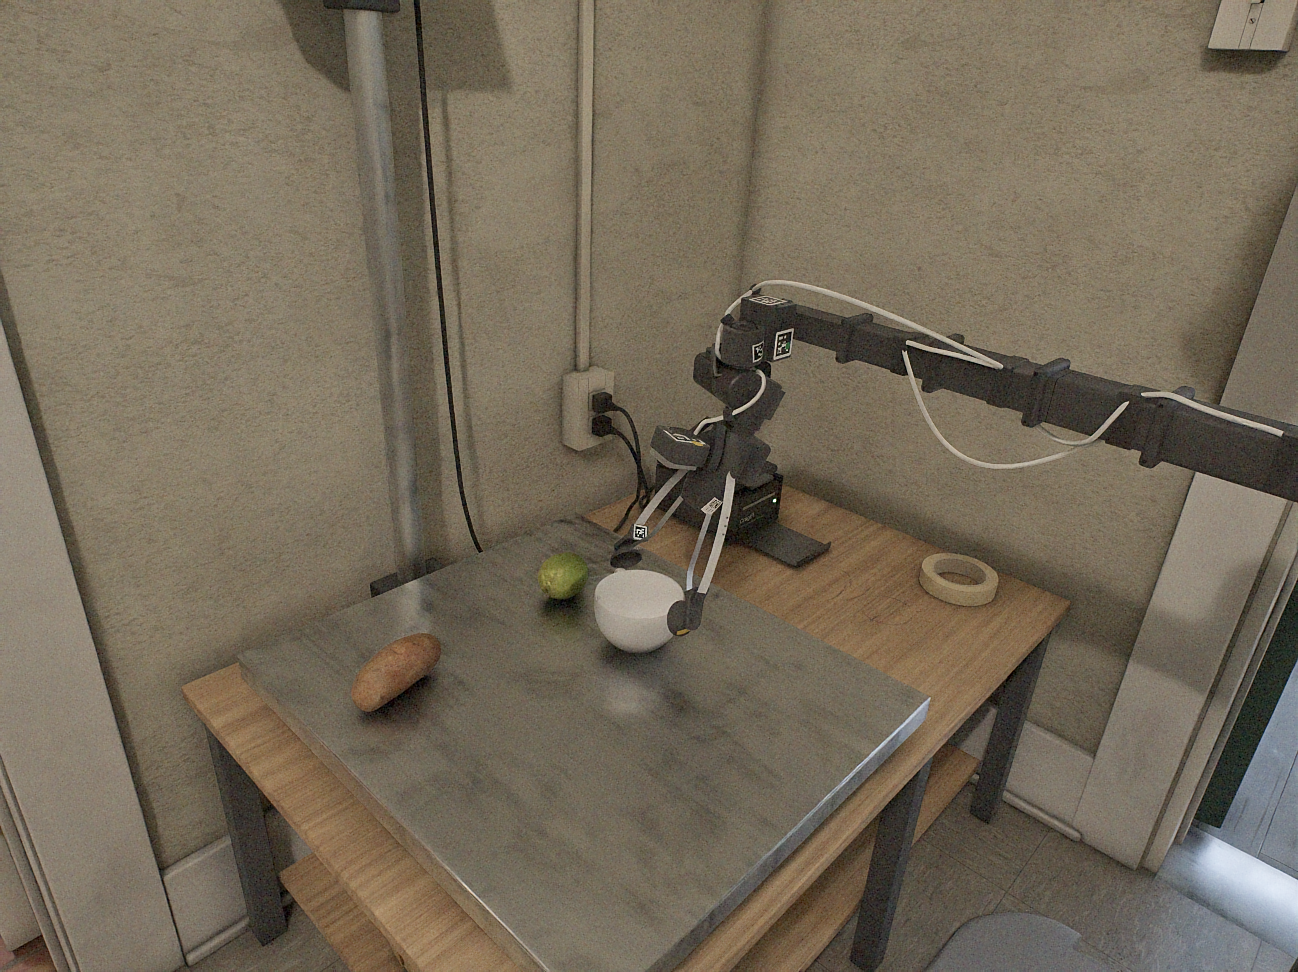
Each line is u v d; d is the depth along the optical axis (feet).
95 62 2.585
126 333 2.888
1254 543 3.714
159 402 3.037
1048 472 4.302
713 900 2.329
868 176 4.495
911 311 4.550
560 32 3.730
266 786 2.947
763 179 4.933
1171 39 3.454
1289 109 3.270
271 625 3.661
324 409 3.508
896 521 4.990
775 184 4.889
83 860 3.325
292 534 3.590
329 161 3.191
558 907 2.287
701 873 2.405
